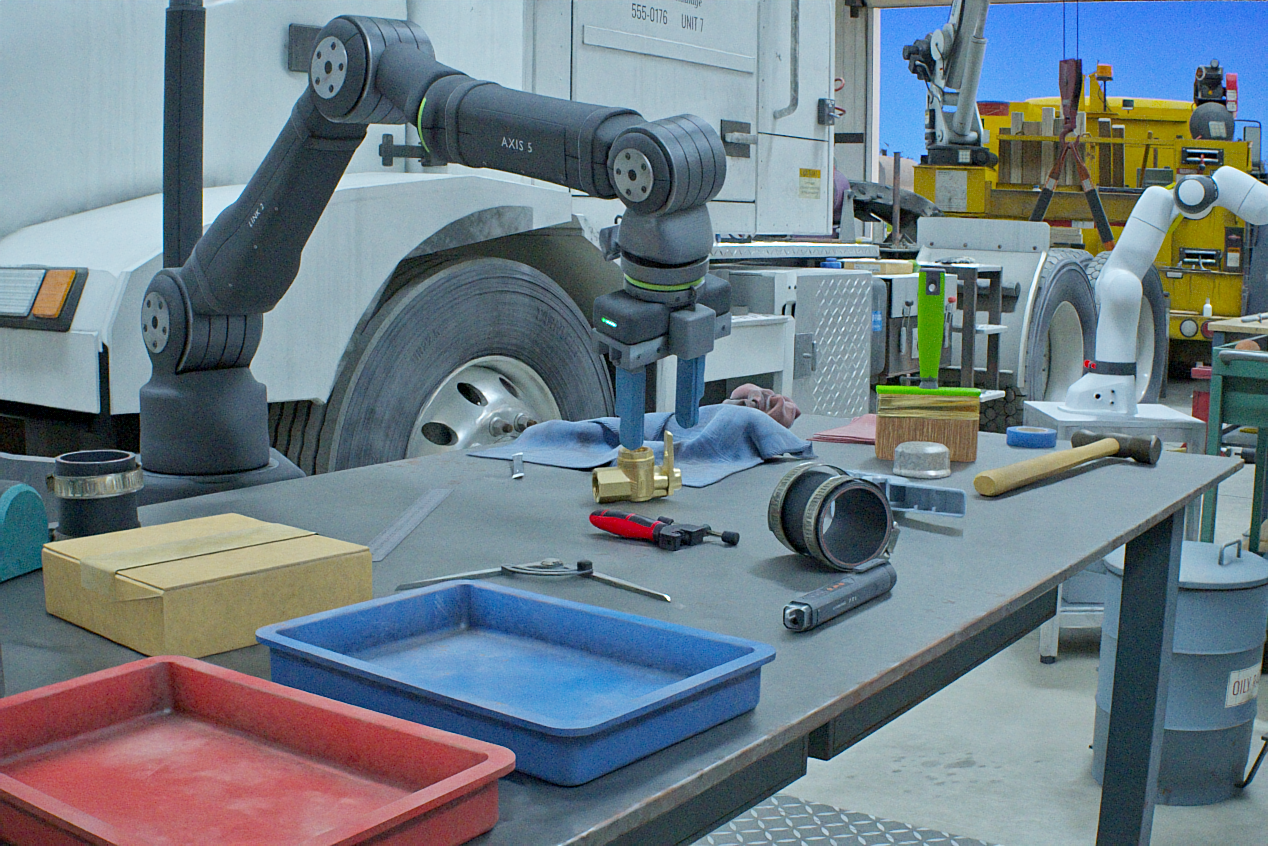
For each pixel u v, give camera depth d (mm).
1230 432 4564
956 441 1706
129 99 3126
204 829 627
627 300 1143
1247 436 4478
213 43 3272
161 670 772
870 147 24394
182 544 988
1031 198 10215
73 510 1144
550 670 882
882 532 1171
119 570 912
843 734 1274
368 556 997
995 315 5988
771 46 4538
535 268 3847
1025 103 12335
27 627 946
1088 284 6737
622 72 3907
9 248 2832
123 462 1156
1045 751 3143
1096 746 2952
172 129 1735
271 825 636
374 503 1412
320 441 3051
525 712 711
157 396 1579
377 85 1314
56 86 2985
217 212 2724
